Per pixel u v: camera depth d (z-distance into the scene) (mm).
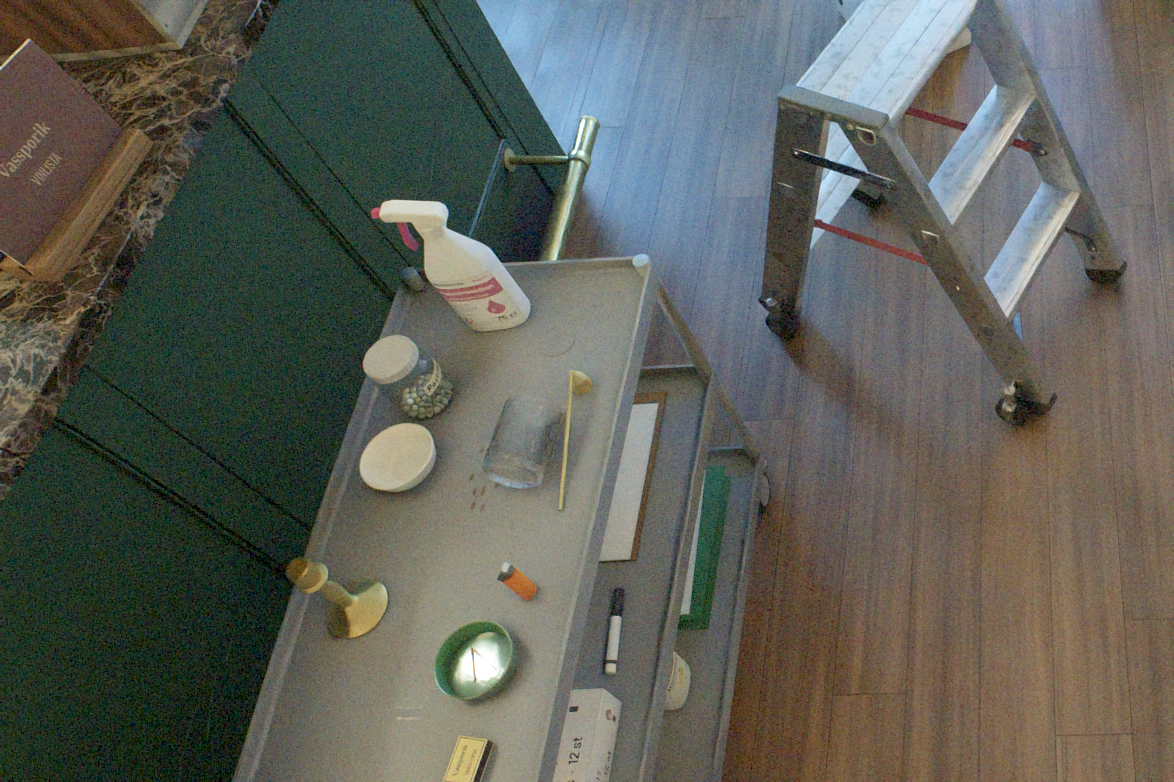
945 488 2252
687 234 2695
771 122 2889
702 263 2640
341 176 1969
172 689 1516
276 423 1773
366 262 2026
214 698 1594
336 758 1277
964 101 2876
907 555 2176
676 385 1900
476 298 1543
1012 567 2144
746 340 2503
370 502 1468
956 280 2027
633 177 2817
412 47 2207
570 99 3000
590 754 1489
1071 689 2004
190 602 1561
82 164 1206
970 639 2071
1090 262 2466
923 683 2033
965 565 2154
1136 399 2332
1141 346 2406
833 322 2512
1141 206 2629
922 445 2313
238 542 1662
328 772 1268
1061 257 2563
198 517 1583
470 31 2418
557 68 3076
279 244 1797
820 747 1984
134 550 1466
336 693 1322
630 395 1532
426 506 1458
